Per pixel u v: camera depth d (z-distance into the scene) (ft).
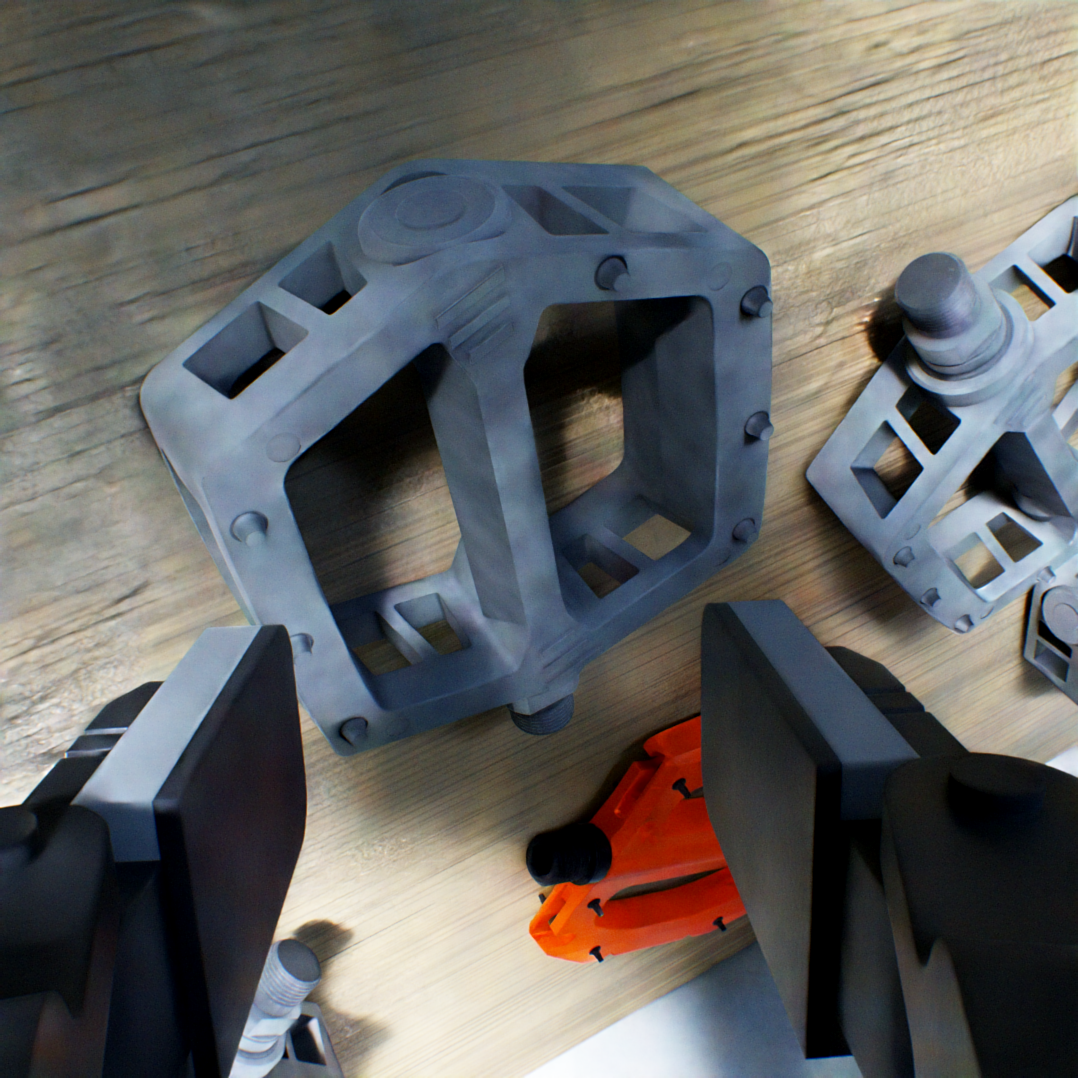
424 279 0.450
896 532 0.778
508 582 0.618
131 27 0.429
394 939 1.016
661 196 0.550
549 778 0.968
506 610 0.646
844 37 0.610
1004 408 0.740
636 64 0.556
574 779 0.992
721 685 0.311
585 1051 1.567
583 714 0.928
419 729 0.639
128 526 0.580
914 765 0.208
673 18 0.549
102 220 0.472
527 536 0.587
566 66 0.537
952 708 1.354
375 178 0.524
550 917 1.078
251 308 0.505
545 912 1.064
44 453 0.528
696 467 0.641
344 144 0.506
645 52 0.554
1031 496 0.932
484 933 1.101
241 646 0.299
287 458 0.469
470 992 1.176
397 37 0.486
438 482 0.673
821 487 0.832
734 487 0.642
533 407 0.673
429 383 0.534
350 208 0.509
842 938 0.222
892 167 0.696
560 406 0.684
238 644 0.300
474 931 1.087
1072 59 0.715
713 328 0.549
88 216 0.468
